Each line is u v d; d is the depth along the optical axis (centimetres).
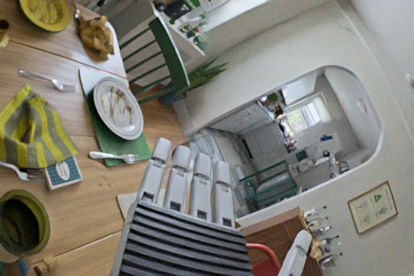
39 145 34.1
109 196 49.6
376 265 225.4
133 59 190.4
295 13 250.0
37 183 32.8
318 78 582.9
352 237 236.8
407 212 216.8
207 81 268.6
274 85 264.0
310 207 252.1
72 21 56.9
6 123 29.2
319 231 222.5
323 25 246.0
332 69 481.6
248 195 428.9
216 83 283.4
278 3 219.5
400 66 201.2
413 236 212.2
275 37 263.0
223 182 21.5
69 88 49.4
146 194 16.1
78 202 40.5
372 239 229.2
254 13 225.1
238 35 258.8
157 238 11.9
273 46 263.8
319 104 595.8
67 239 34.0
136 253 10.4
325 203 247.3
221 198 19.3
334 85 534.0
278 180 446.4
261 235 228.4
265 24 254.9
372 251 228.3
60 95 45.7
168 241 12.0
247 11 215.9
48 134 39.0
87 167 46.9
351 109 485.0
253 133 567.9
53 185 35.1
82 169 45.2
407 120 218.7
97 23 62.3
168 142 21.8
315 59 250.2
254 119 448.6
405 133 219.7
